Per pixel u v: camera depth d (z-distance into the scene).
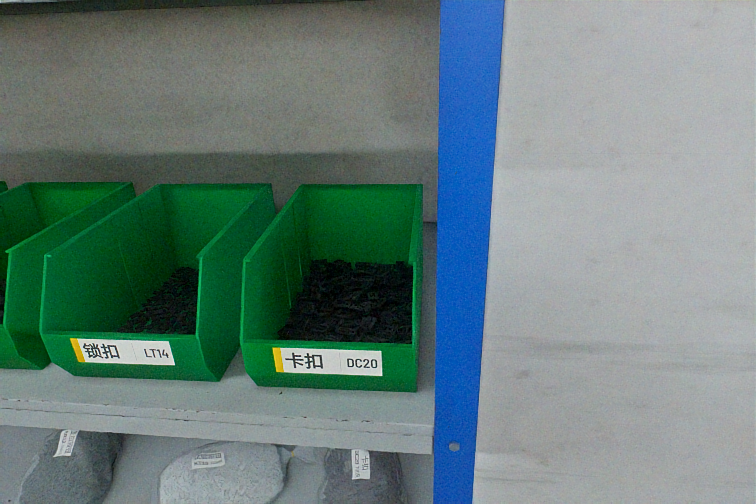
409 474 0.801
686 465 0.675
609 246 0.550
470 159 0.310
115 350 0.447
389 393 0.453
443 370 0.385
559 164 0.517
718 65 0.460
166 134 0.807
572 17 0.457
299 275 0.600
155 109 0.791
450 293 0.354
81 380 0.485
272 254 0.499
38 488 0.756
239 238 0.519
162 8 0.704
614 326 0.593
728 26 0.445
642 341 0.598
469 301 0.355
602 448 0.679
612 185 0.520
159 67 0.761
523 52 0.474
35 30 0.758
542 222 0.547
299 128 0.777
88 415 0.460
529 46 0.471
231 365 0.497
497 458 0.710
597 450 0.681
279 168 0.810
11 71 0.791
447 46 0.283
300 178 0.813
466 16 0.275
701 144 0.492
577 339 0.607
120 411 0.453
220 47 0.737
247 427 0.443
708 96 0.472
